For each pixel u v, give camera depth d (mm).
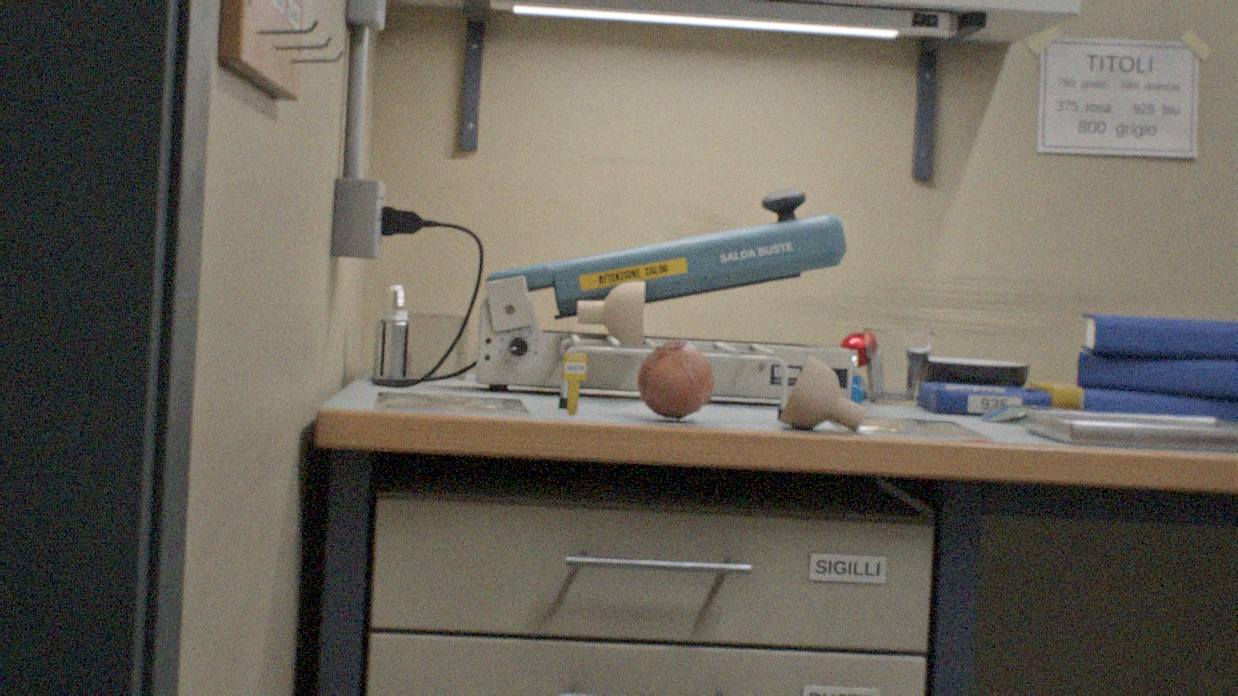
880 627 1825
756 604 1817
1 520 1009
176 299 1041
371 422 1742
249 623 1472
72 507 1012
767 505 1877
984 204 2429
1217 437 1828
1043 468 1782
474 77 2366
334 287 2005
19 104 1007
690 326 2407
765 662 1818
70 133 1009
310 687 1984
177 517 1082
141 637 1030
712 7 2141
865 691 1823
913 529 1826
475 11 2261
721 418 1896
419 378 2040
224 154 1223
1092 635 2445
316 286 1825
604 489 1933
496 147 2389
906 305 2425
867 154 2419
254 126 1350
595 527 1806
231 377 1307
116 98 1011
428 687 1798
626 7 2135
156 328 1024
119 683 1014
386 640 1795
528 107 2391
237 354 1329
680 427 1765
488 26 2386
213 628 1288
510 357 2078
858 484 2116
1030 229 2434
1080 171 2437
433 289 2386
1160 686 2452
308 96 1672
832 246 2104
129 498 1013
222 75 1197
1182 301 2447
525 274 2082
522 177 2391
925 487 1931
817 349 2101
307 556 1881
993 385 2252
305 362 1766
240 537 1395
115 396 1012
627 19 2397
